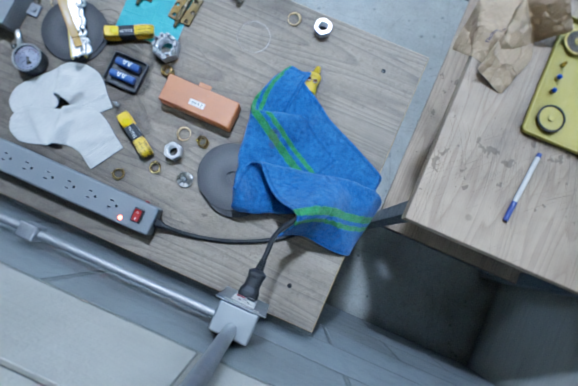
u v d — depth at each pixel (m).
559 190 0.868
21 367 0.311
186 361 0.460
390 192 1.471
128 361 0.398
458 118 0.883
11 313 0.391
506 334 1.517
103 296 0.556
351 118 0.862
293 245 0.835
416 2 1.839
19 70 0.871
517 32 0.841
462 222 0.861
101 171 0.849
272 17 0.884
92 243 0.863
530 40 0.863
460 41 0.956
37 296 0.458
